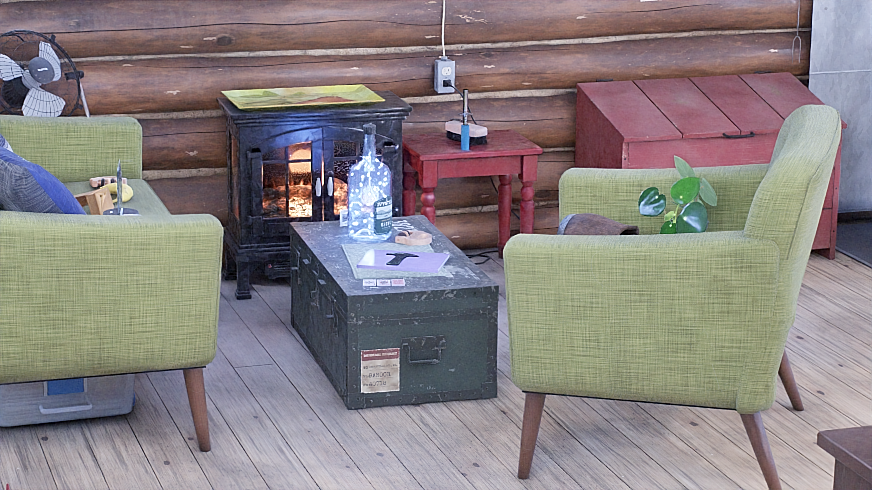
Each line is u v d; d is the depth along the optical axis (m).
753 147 6.796
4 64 6.225
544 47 7.010
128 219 4.928
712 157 6.758
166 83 6.589
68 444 5.208
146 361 5.020
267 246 6.460
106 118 6.149
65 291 4.889
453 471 5.044
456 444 5.228
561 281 4.773
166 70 6.595
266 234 6.434
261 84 6.691
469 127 6.665
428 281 5.536
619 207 5.442
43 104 6.249
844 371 5.823
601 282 4.750
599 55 7.048
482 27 6.881
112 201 5.739
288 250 6.475
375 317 5.428
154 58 6.613
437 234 6.020
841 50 7.268
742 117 6.835
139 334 4.984
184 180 6.727
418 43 6.857
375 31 6.768
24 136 6.009
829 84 7.287
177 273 4.955
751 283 4.667
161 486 4.938
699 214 4.920
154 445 5.205
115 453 5.148
